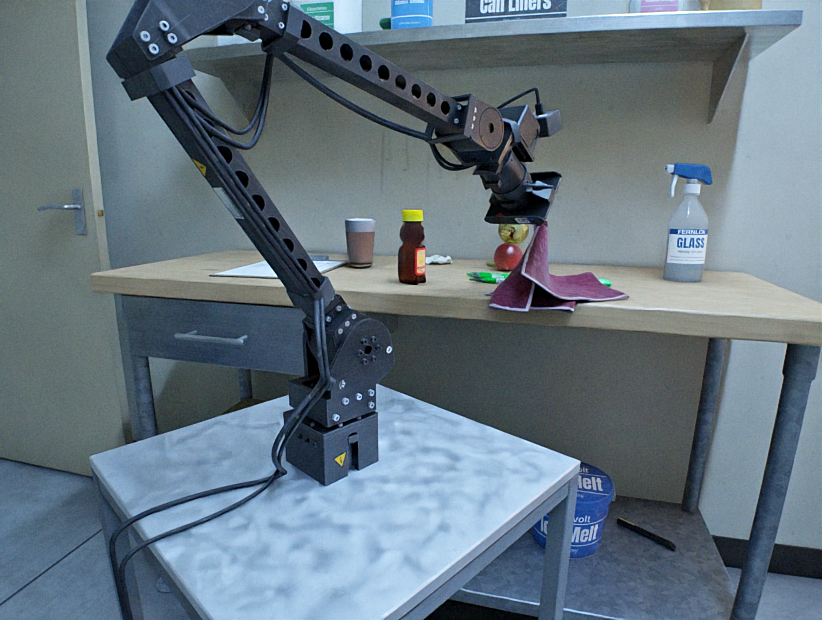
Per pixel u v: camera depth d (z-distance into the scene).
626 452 1.441
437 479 0.590
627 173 1.279
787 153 1.172
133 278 1.078
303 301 0.543
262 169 1.545
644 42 1.046
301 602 0.403
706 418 1.275
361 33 1.106
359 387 0.586
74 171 1.559
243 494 0.552
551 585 0.665
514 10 1.080
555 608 0.667
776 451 0.852
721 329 0.791
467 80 1.331
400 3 1.153
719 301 0.871
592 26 0.984
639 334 1.359
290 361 1.031
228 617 0.385
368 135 1.435
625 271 1.222
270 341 1.033
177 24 0.381
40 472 1.874
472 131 0.660
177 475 0.586
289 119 1.486
